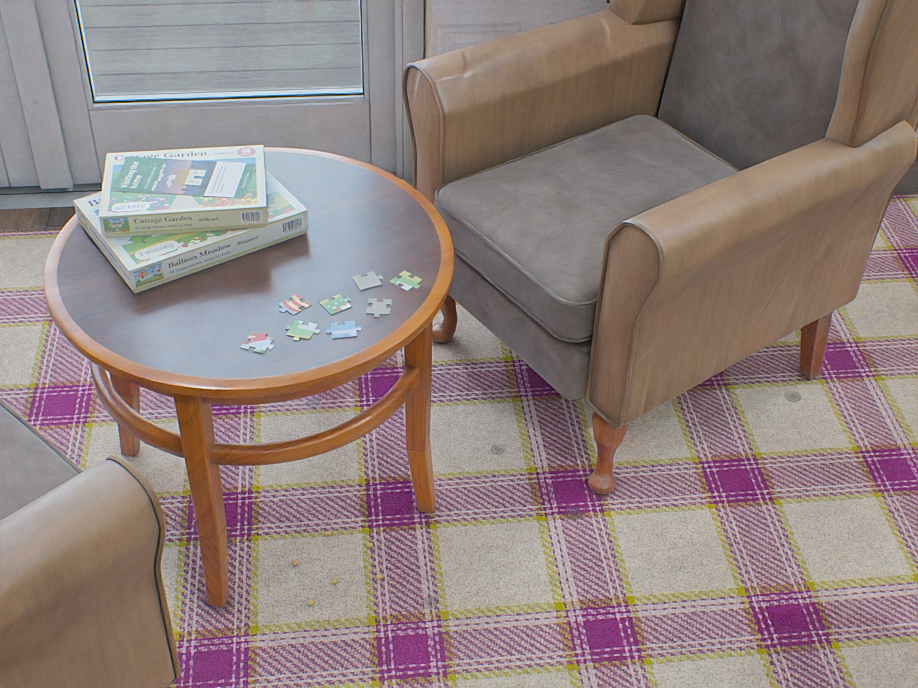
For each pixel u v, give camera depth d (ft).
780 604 6.968
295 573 7.035
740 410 8.168
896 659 6.708
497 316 7.392
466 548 7.209
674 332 6.771
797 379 8.418
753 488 7.638
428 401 6.875
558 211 7.245
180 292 6.207
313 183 6.989
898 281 9.294
